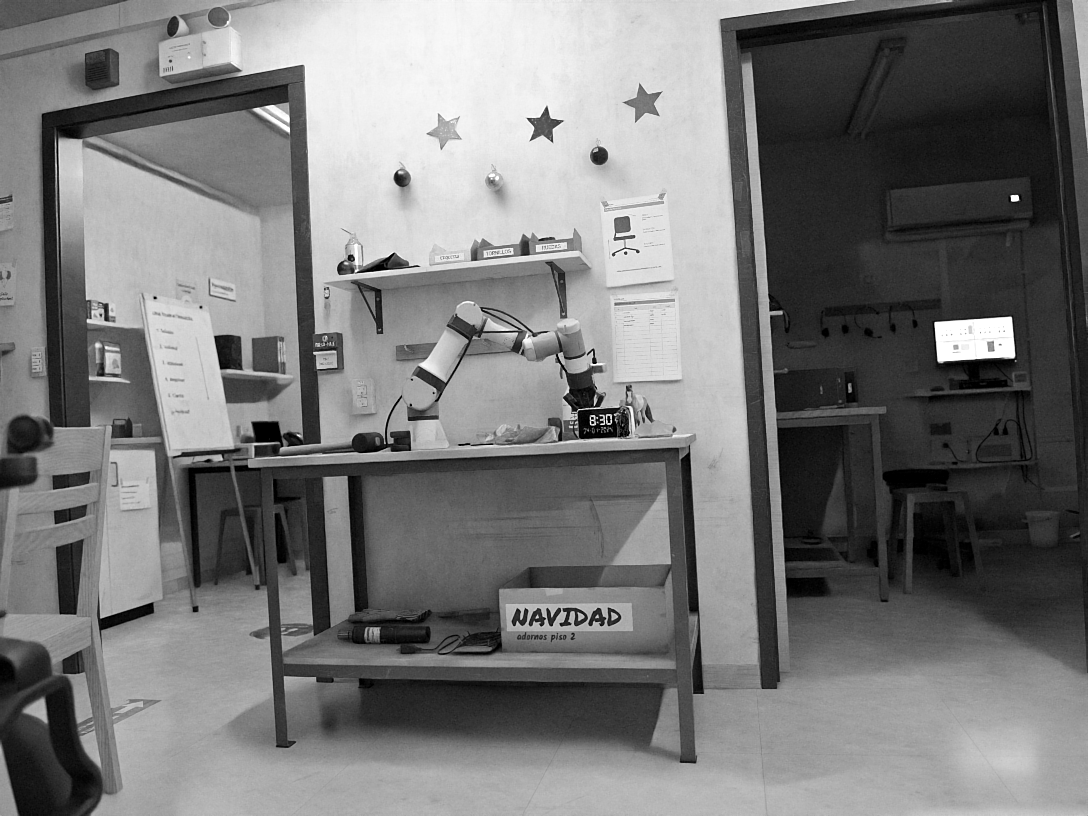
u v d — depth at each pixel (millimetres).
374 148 2867
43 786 1321
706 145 2616
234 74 2993
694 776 1950
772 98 4428
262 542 4949
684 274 2628
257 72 2972
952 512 3983
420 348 2804
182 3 3001
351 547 2806
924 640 2962
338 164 2896
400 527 2831
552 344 2246
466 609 2776
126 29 3079
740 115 2582
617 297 2674
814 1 2546
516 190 2752
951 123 4935
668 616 2185
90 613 1996
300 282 2908
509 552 2745
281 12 2954
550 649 2191
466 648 2228
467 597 2776
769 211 5184
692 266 2623
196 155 4798
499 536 2753
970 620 3191
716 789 1873
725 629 2589
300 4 2937
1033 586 3694
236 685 2886
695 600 2584
